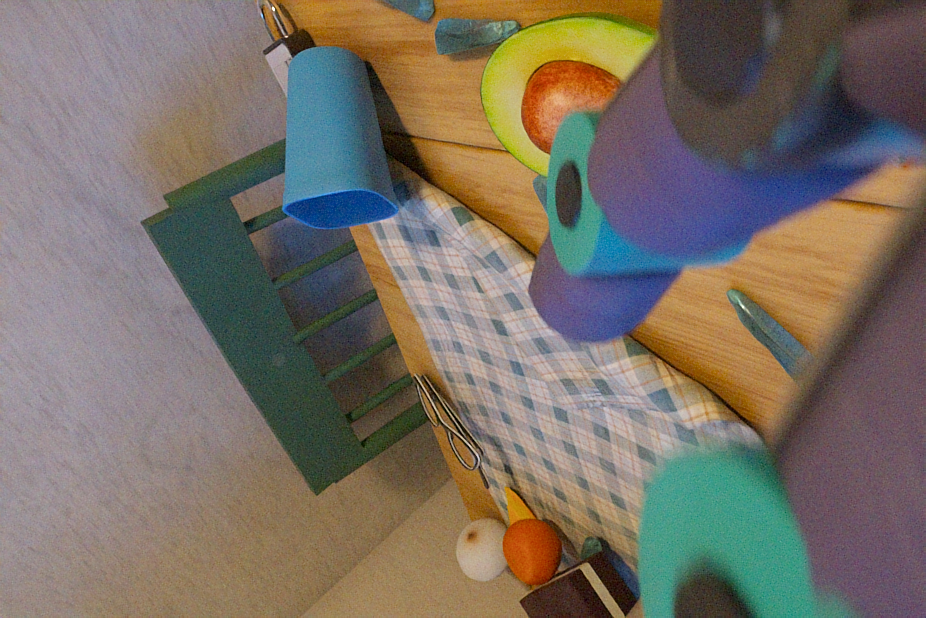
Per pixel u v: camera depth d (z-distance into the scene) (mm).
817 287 274
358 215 439
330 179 378
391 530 1000
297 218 414
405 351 678
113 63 582
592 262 59
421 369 673
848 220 248
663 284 66
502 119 287
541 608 592
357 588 941
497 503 733
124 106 596
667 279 65
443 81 377
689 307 335
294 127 394
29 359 608
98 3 564
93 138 588
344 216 441
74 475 665
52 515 664
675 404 354
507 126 288
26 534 654
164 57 606
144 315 662
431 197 426
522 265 395
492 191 402
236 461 783
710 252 54
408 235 518
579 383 451
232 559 823
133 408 683
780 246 275
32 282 591
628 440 451
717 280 311
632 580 581
